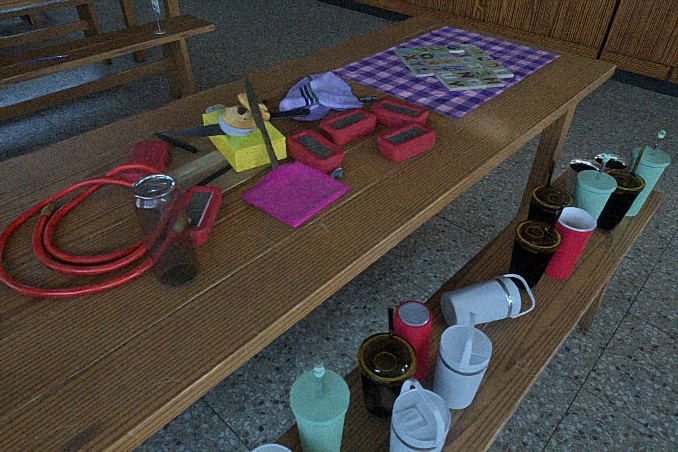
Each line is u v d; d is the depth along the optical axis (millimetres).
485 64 1452
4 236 816
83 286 725
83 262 774
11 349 653
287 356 1524
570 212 1128
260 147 984
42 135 2616
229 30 4030
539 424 1355
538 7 3343
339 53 1543
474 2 3639
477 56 1500
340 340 1574
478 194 2219
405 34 1694
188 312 706
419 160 1040
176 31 2600
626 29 3045
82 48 2385
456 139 1113
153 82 3181
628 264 1864
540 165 1654
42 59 2251
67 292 717
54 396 599
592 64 1486
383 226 864
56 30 3183
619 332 1609
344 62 1482
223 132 1008
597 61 1506
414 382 725
